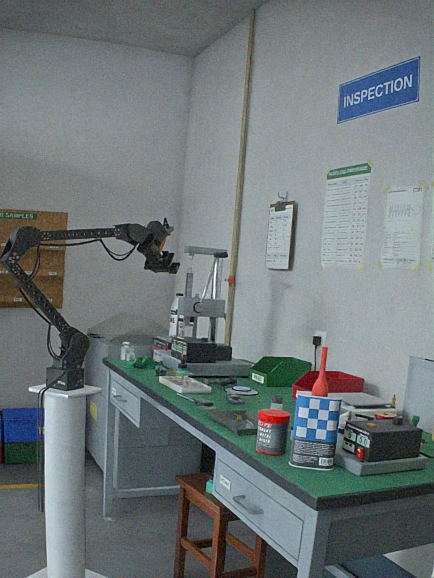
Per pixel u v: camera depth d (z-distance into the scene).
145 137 3.628
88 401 3.640
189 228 3.705
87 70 3.352
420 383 1.715
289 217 2.535
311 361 2.465
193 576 2.331
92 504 2.978
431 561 1.811
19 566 2.248
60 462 1.870
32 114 3.286
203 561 2.087
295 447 1.286
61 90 3.320
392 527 1.308
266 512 1.354
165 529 2.763
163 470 3.130
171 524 2.827
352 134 2.126
